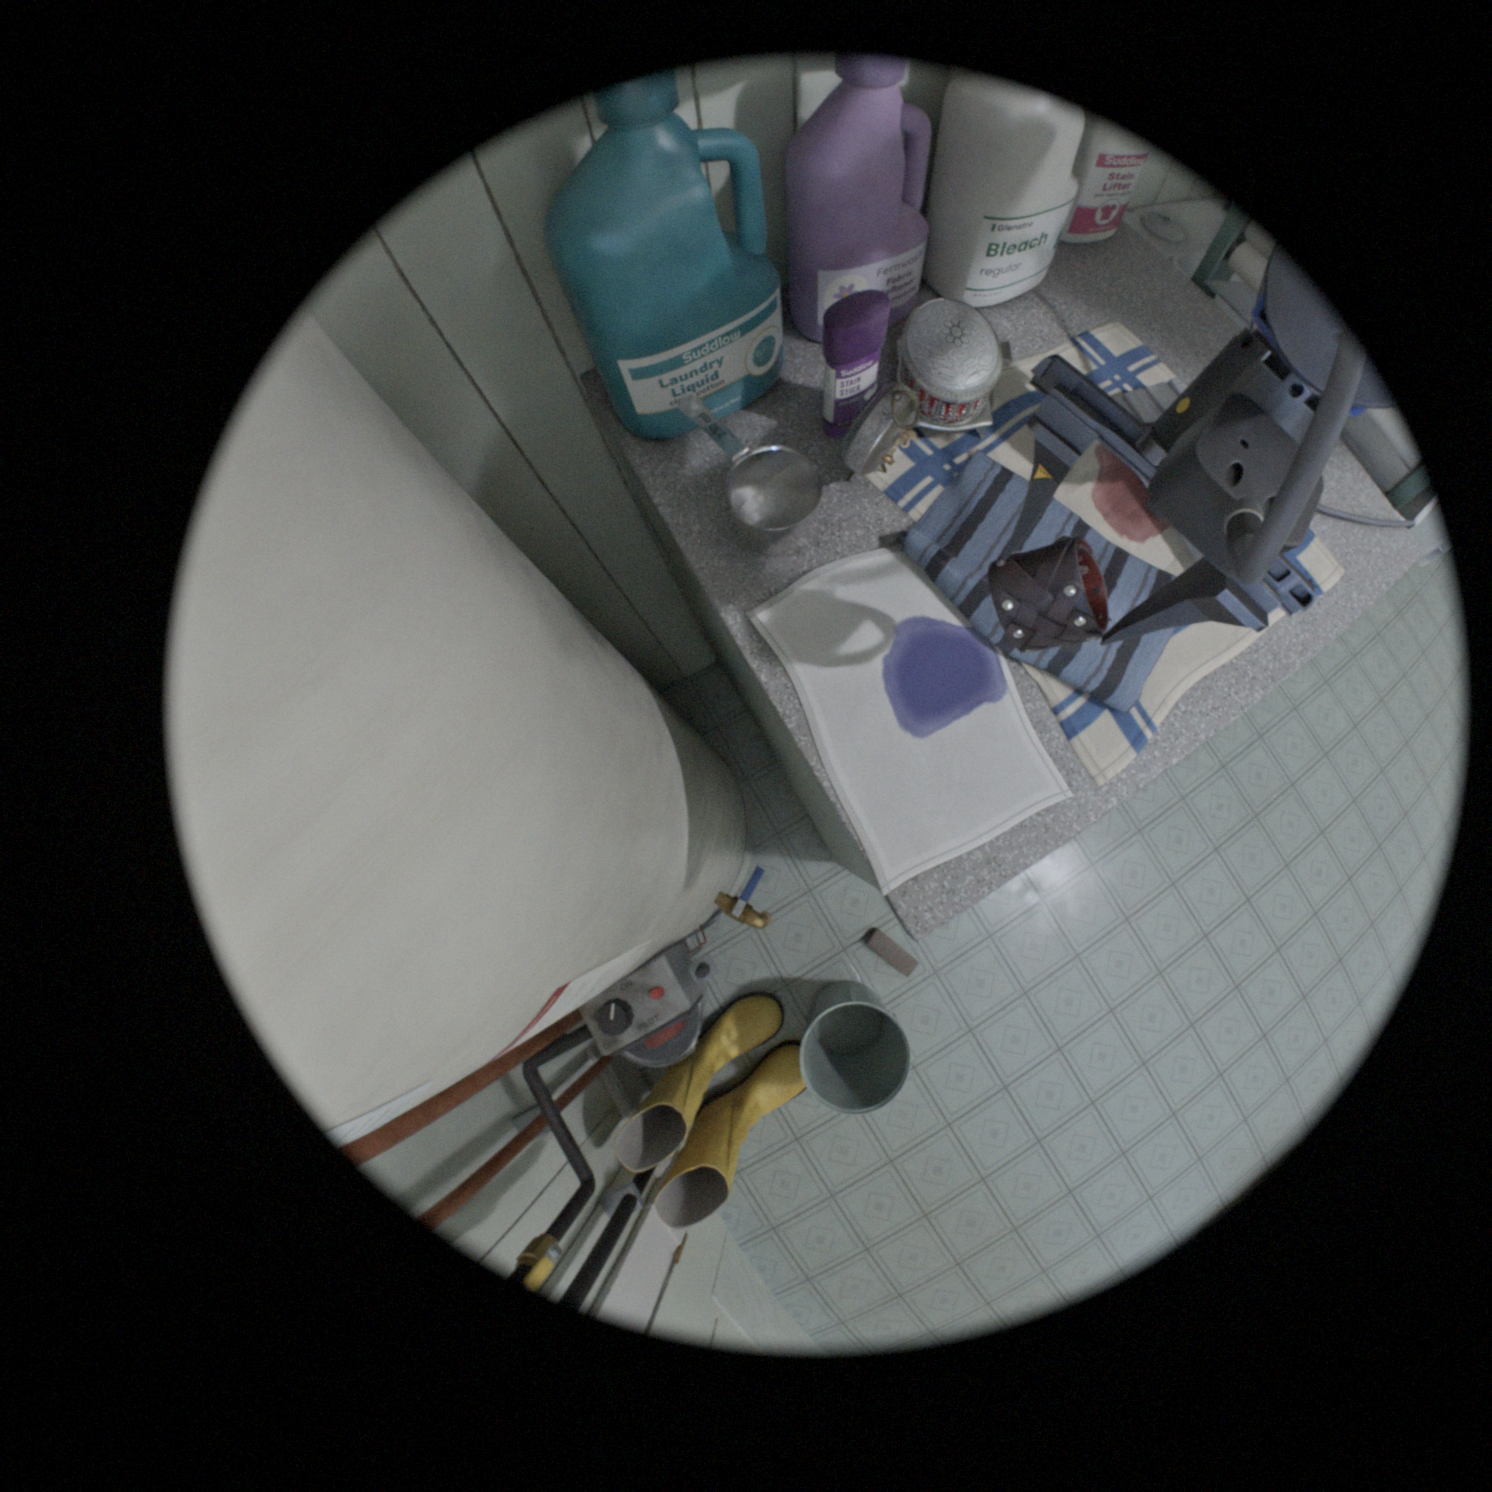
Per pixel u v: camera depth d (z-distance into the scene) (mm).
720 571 488
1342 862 1297
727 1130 973
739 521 454
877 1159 1141
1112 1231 1085
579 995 440
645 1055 1042
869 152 377
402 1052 201
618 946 460
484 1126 703
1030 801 438
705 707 1395
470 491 597
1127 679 444
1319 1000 1210
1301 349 139
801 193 409
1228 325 576
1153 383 546
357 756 152
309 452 140
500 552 286
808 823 1325
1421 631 1466
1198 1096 1163
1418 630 1466
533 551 739
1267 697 1408
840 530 498
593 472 678
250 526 115
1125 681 443
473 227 370
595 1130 937
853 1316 1041
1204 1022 1207
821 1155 1143
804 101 403
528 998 315
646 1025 674
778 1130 1157
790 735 460
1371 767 1359
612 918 409
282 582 125
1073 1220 1097
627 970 596
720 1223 1074
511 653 255
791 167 398
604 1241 683
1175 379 511
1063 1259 1070
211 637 103
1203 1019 1209
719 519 501
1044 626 317
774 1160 1140
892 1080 997
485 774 222
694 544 494
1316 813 1330
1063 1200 1110
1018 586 311
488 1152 677
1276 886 1285
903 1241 1092
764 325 461
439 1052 235
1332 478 523
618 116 278
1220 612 249
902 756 447
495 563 269
